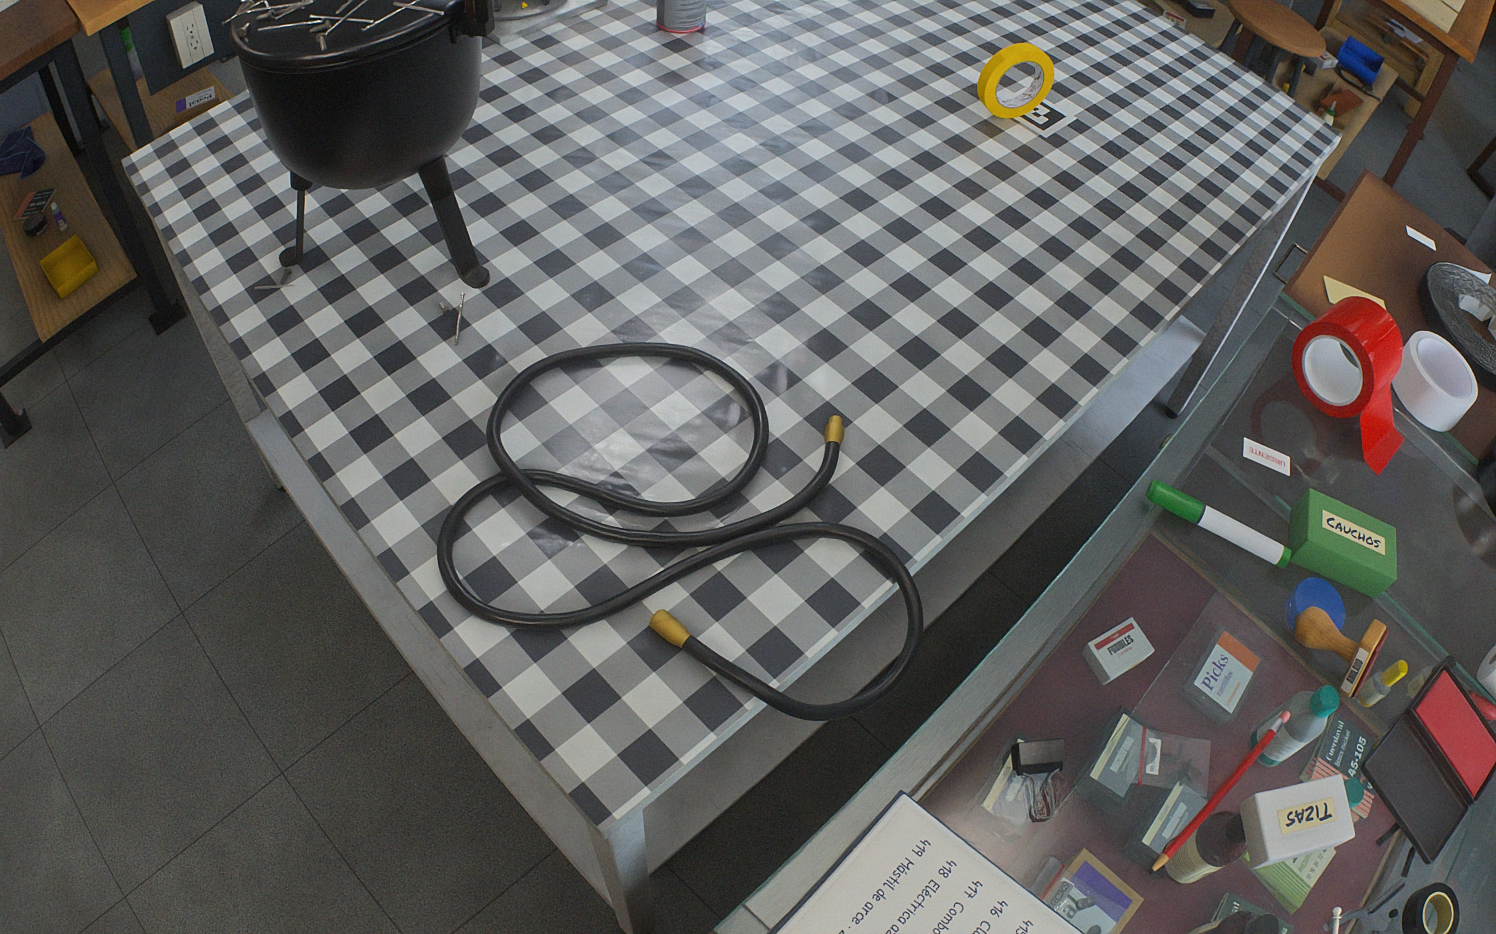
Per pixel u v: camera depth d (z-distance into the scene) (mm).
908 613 811
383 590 1424
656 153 1137
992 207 1124
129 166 1110
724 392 929
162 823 1376
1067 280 1060
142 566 1654
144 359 1951
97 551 1661
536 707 738
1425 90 3055
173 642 1573
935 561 1519
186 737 1473
